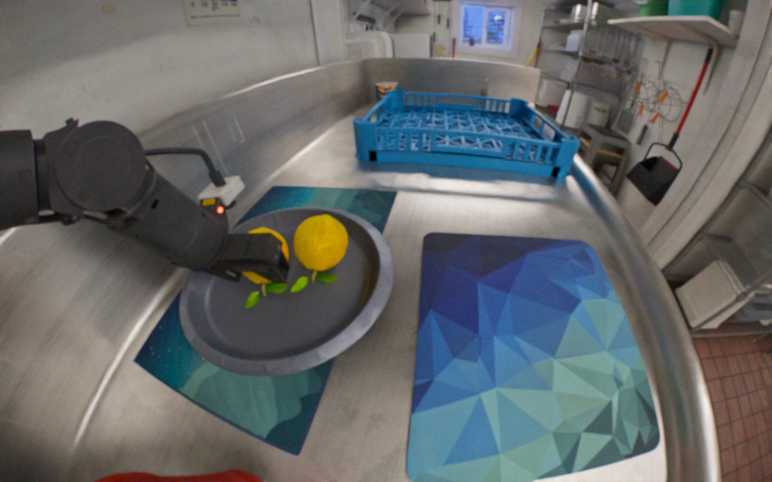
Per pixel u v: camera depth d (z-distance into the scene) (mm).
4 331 71
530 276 304
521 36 1937
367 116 570
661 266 1033
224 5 271
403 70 877
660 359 191
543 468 142
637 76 1094
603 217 378
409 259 337
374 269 306
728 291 600
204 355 207
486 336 249
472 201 432
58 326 134
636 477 109
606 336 230
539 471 141
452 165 530
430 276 312
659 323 212
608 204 371
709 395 614
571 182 490
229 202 217
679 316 195
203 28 263
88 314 174
